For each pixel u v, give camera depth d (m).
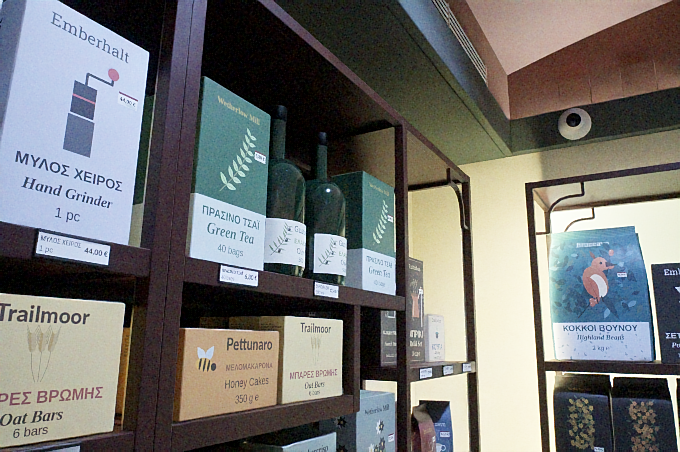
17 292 0.669
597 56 2.070
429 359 1.201
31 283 0.569
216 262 0.535
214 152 0.567
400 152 1.006
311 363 0.686
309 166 1.302
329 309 1.023
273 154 0.729
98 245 0.417
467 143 1.716
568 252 1.395
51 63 0.413
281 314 1.171
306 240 0.769
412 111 1.482
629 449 1.205
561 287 1.367
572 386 1.310
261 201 0.631
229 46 0.769
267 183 0.684
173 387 0.469
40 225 0.392
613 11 1.975
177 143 0.504
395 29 1.089
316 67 0.826
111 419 0.425
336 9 1.025
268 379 0.610
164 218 0.480
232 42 0.758
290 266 0.671
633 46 2.004
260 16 0.696
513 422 1.655
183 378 0.494
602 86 2.037
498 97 2.055
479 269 1.815
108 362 0.429
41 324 0.385
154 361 0.454
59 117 0.414
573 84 2.084
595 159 1.681
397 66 1.238
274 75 0.853
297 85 0.886
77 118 0.428
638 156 1.614
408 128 1.041
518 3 1.836
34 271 0.514
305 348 0.678
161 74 0.512
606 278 1.314
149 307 0.455
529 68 2.213
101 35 0.456
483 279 1.800
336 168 1.317
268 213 0.675
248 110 0.626
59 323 0.397
